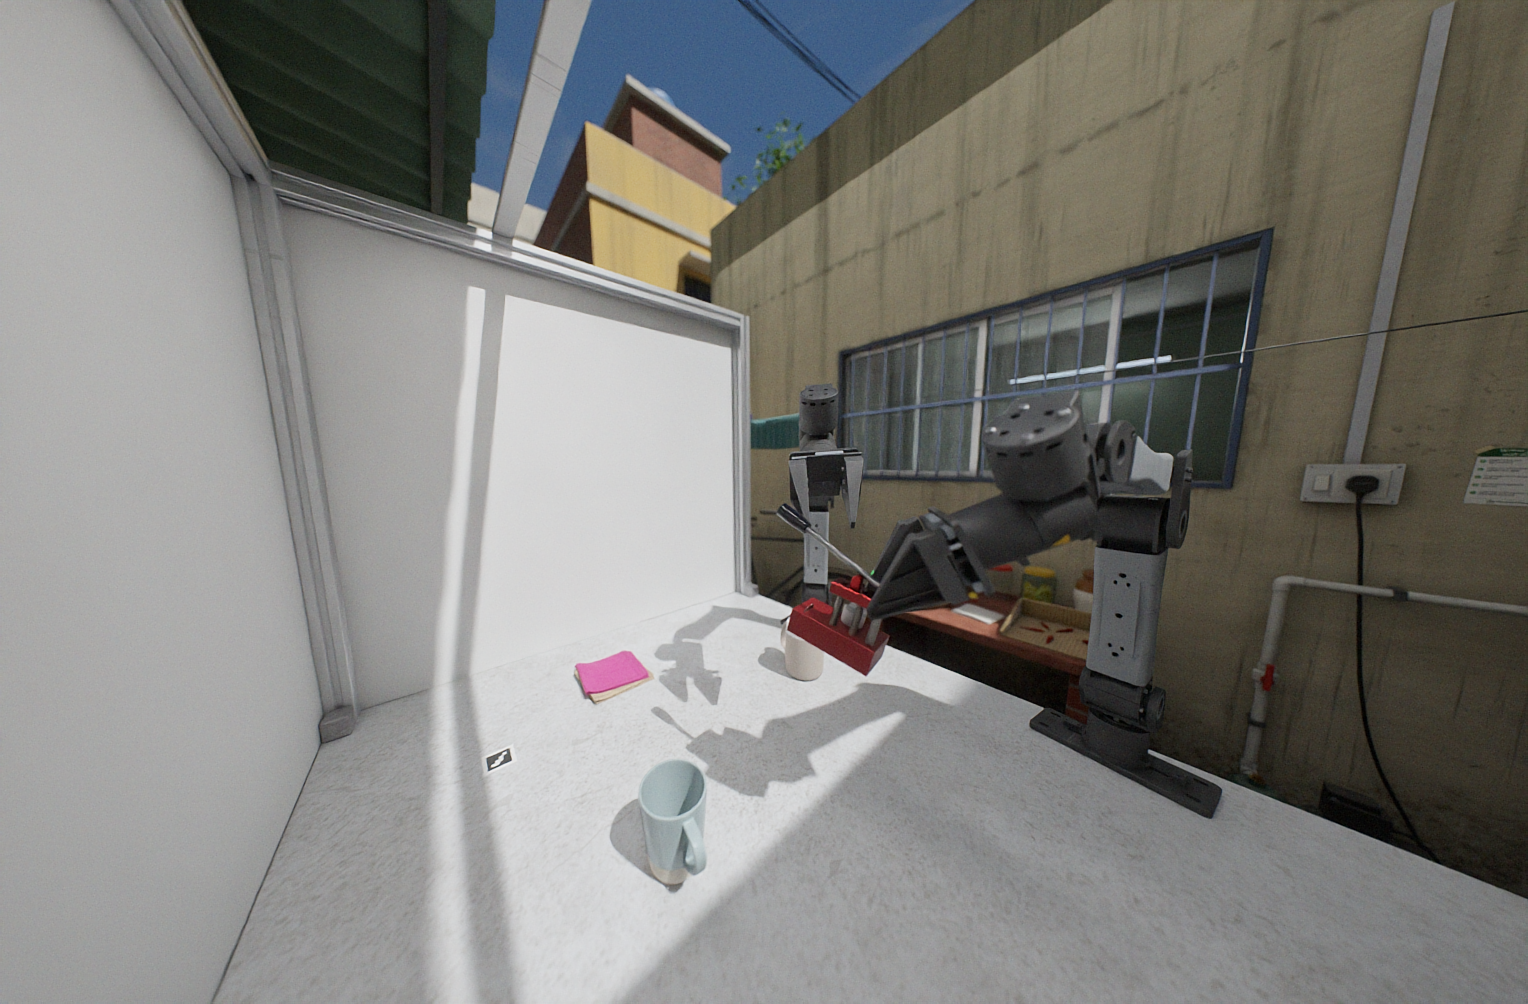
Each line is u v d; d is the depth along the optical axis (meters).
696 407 1.116
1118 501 0.483
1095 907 0.369
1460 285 0.952
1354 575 1.099
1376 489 1.031
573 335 0.874
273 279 0.558
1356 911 0.362
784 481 2.866
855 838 0.441
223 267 0.476
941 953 0.337
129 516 0.289
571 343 0.873
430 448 0.724
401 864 0.421
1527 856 0.952
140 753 0.274
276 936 0.358
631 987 0.319
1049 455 0.271
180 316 0.379
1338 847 0.421
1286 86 1.112
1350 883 0.386
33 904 0.199
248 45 0.794
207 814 0.335
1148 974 0.321
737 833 0.449
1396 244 1.003
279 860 0.428
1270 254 1.158
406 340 0.688
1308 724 1.182
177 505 0.343
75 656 0.236
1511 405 0.920
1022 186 1.606
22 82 0.245
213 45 0.823
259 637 0.458
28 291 0.234
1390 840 0.992
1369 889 0.380
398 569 0.709
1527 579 0.923
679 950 0.342
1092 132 1.429
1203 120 1.232
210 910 0.325
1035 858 0.415
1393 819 1.087
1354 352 1.068
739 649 0.892
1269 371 1.178
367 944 0.351
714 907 0.375
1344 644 1.122
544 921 0.366
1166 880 0.391
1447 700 1.012
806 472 0.516
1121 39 1.352
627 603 1.027
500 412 0.793
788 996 0.312
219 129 0.464
